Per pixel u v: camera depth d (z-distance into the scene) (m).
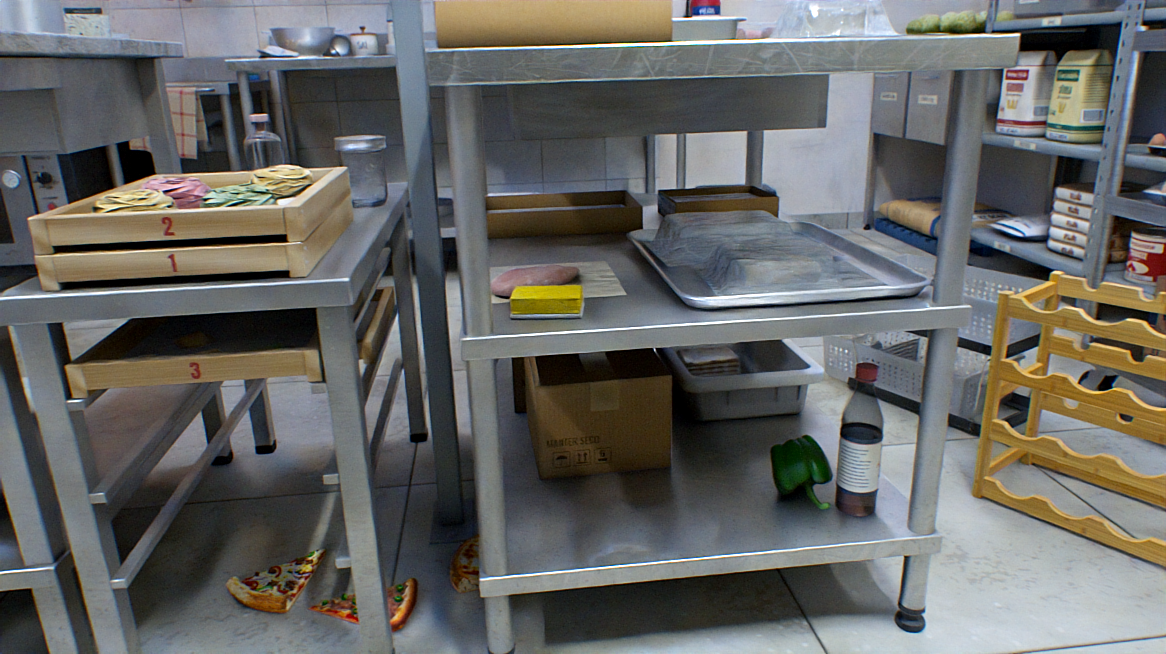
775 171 3.949
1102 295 1.538
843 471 1.223
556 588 1.128
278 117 3.591
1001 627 1.239
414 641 1.245
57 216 0.939
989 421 1.544
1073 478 1.661
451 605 1.325
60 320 0.953
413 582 1.363
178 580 1.411
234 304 0.971
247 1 3.435
